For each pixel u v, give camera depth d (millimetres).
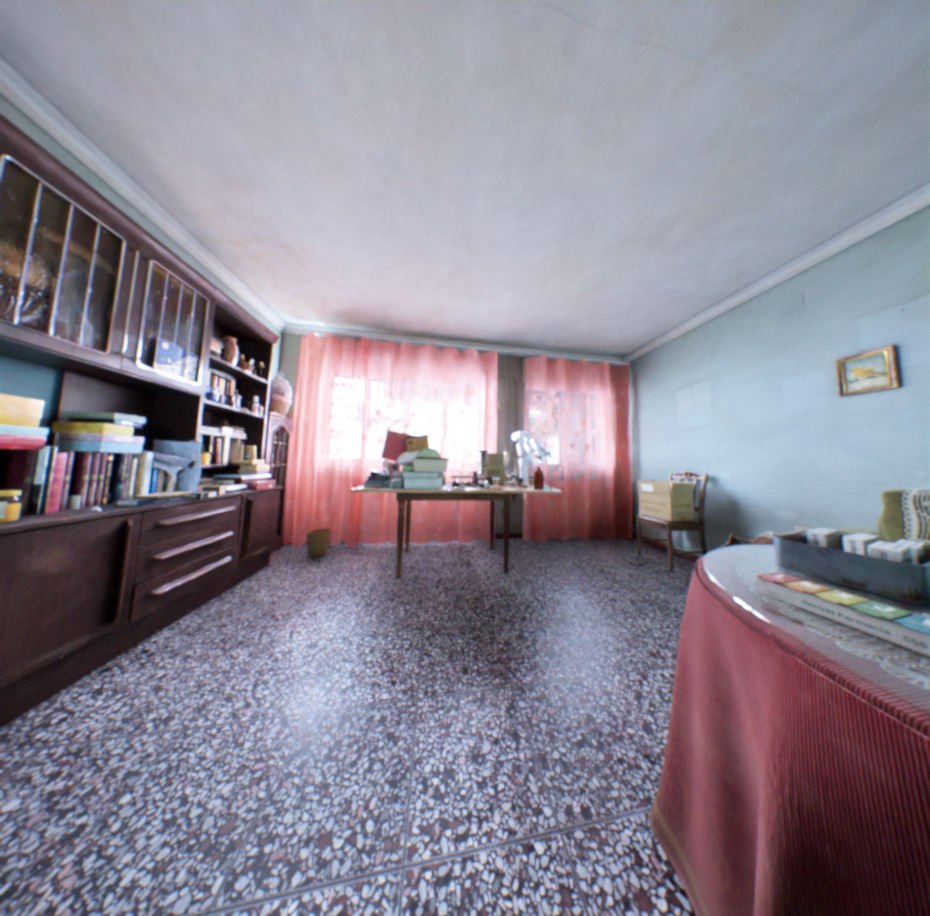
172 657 1117
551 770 735
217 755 753
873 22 832
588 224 1549
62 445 1098
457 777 714
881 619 310
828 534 553
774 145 1152
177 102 1059
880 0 793
